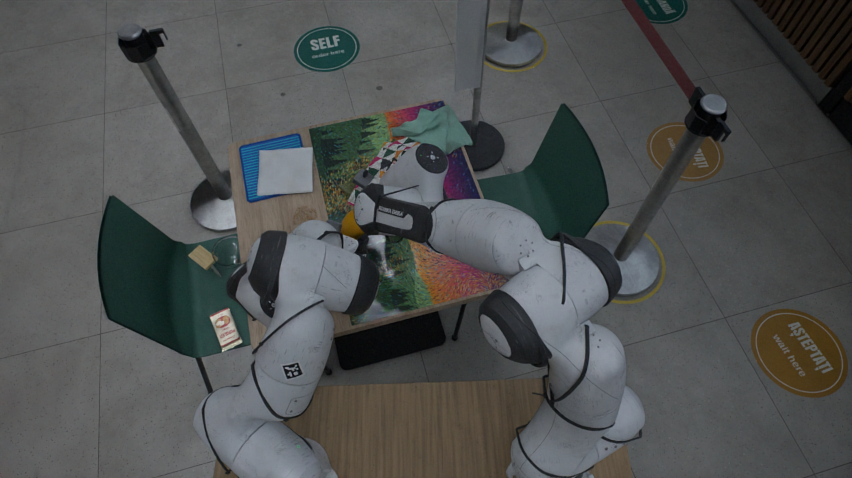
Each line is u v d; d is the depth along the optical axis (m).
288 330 0.828
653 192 1.867
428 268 1.483
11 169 2.588
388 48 2.959
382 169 1.588
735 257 2.324
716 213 2.431
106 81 2.860
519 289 0.746
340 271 0.889
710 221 2.412
